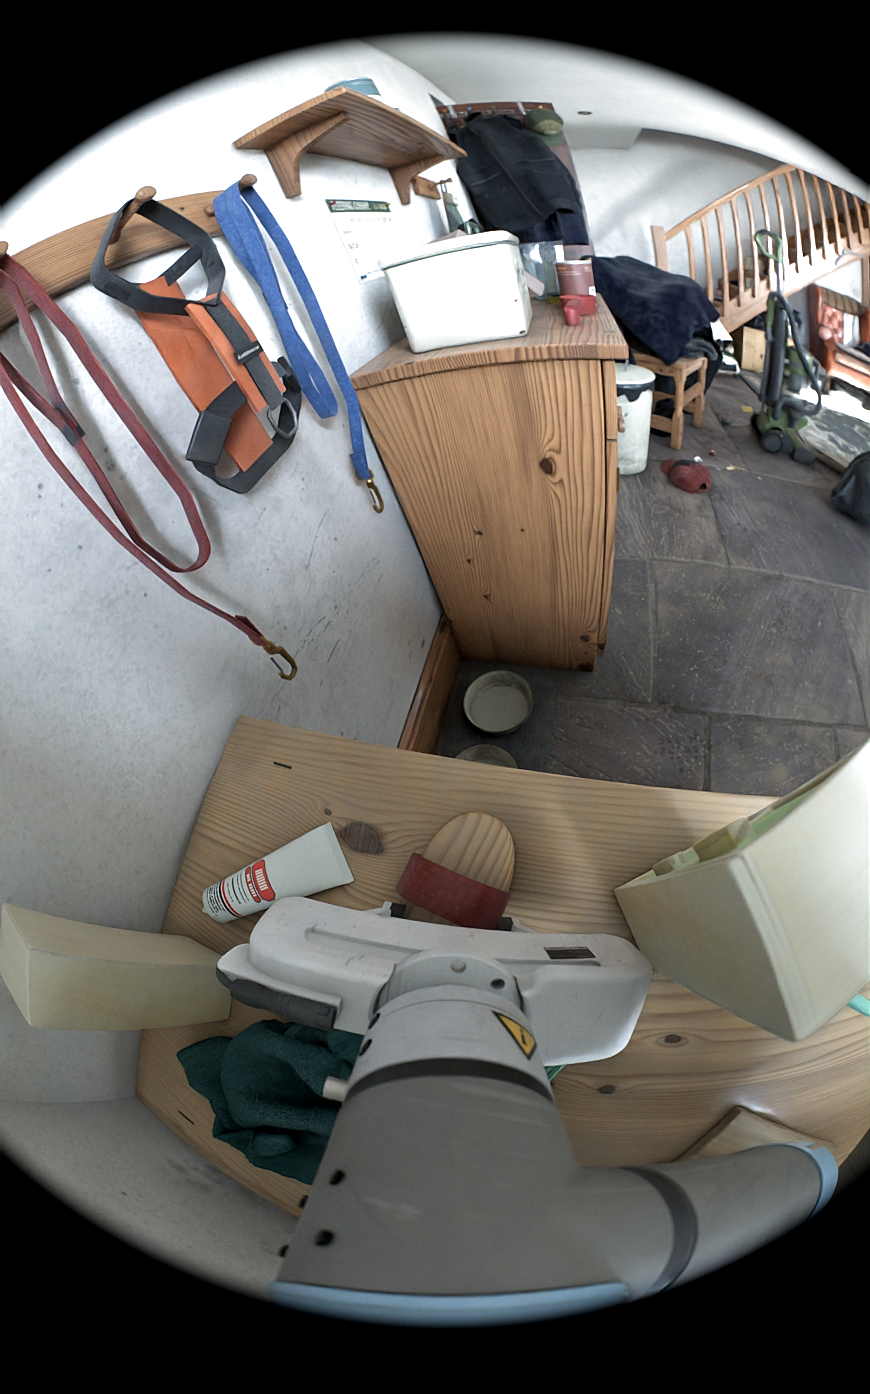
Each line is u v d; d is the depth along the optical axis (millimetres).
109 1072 176
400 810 326
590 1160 125
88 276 108
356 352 530
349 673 672
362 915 191
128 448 251
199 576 369
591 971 131
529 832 290
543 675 1077
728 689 903
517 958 160
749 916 69
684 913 117
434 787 329
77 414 187
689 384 1511
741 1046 148
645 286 957
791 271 958
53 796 222
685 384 1522
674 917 129
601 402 442
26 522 177
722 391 1798
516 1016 101
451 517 716
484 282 351
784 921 64
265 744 398
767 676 883
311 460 501
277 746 393
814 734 760
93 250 89
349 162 278
